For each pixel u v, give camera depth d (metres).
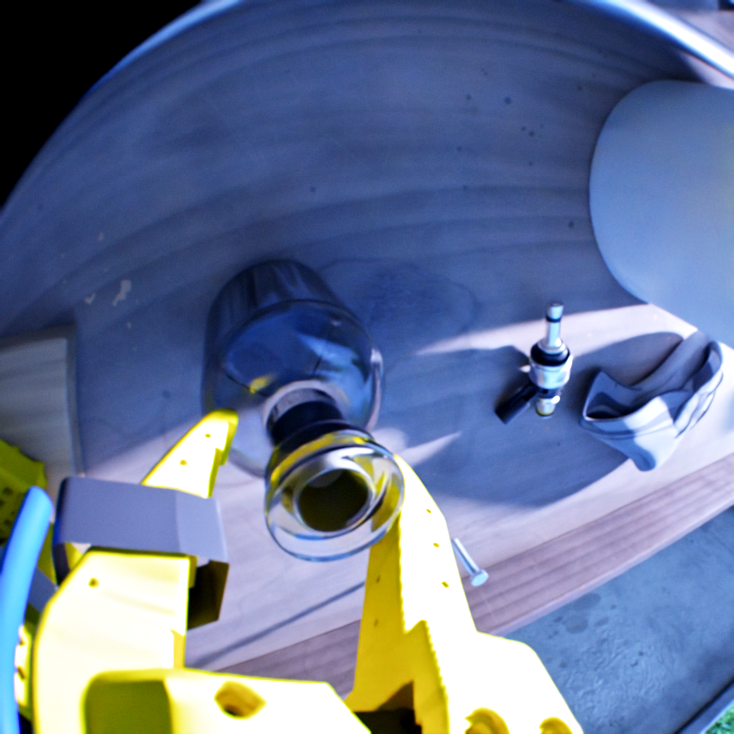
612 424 0.256
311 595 0.246
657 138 0.128
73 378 0.095
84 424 0.112
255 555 0.204
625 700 1.034
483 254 0.171
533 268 0.188
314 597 0.248
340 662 0.259
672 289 0.175
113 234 0.080
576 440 0.289
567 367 0.211
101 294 0.090
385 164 0.124
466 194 0.148
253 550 0.202
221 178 0.094
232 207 0.105
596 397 0.255
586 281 0.208
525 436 0.260
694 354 0.274
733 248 0.126
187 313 0.119
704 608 1.258
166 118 0.061
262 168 0.101
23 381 0.070
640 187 0.146
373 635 0.073
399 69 0.096
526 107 0.129
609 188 0.160
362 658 0.073
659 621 1.220
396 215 0.141
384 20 0.074
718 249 0.133
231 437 0.079
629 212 0.159
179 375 0.131
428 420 0.214
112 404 0.117
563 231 0.181
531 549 0.343
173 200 0.088
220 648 0.228
